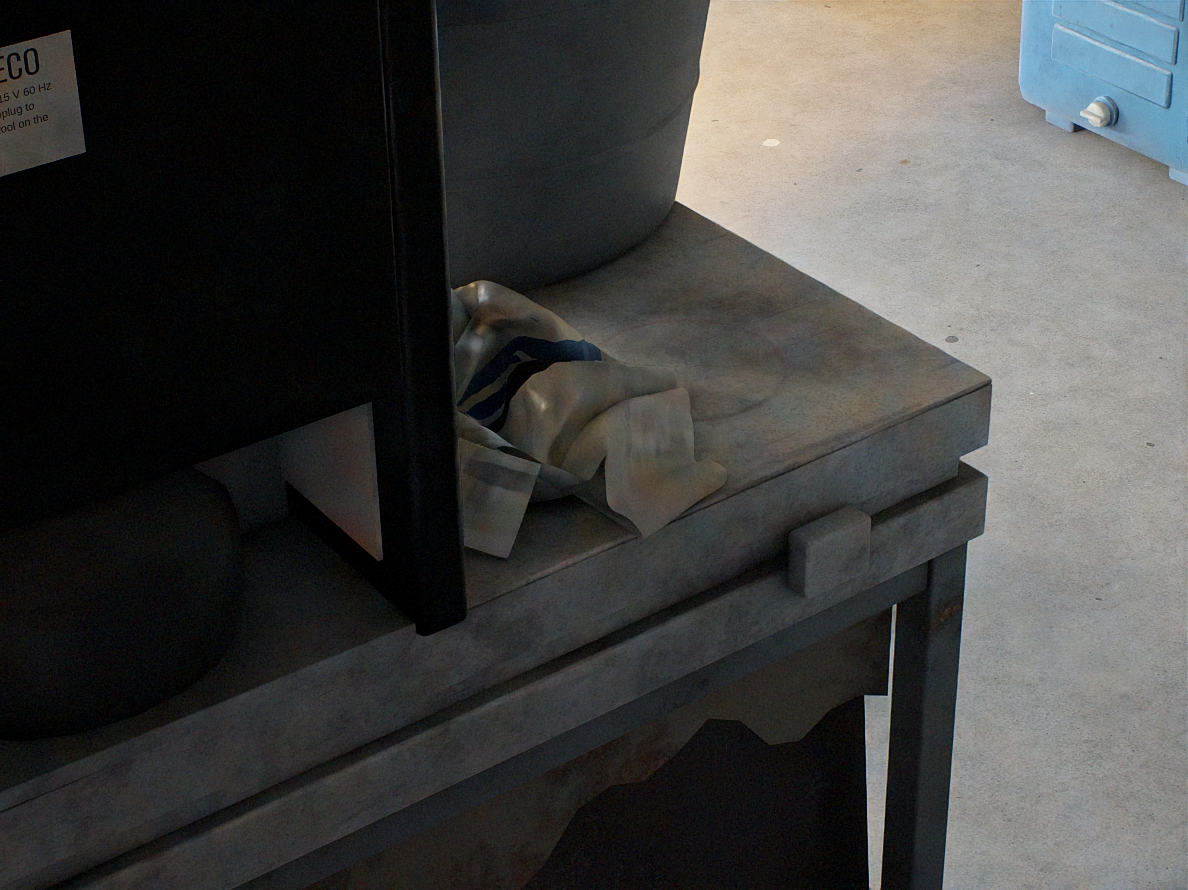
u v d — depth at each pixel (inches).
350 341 47.39
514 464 54.60
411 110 45.94
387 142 45.96
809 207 149.61
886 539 61.51
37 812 49.12
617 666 57.50
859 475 60.00
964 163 154.32
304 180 45.23
